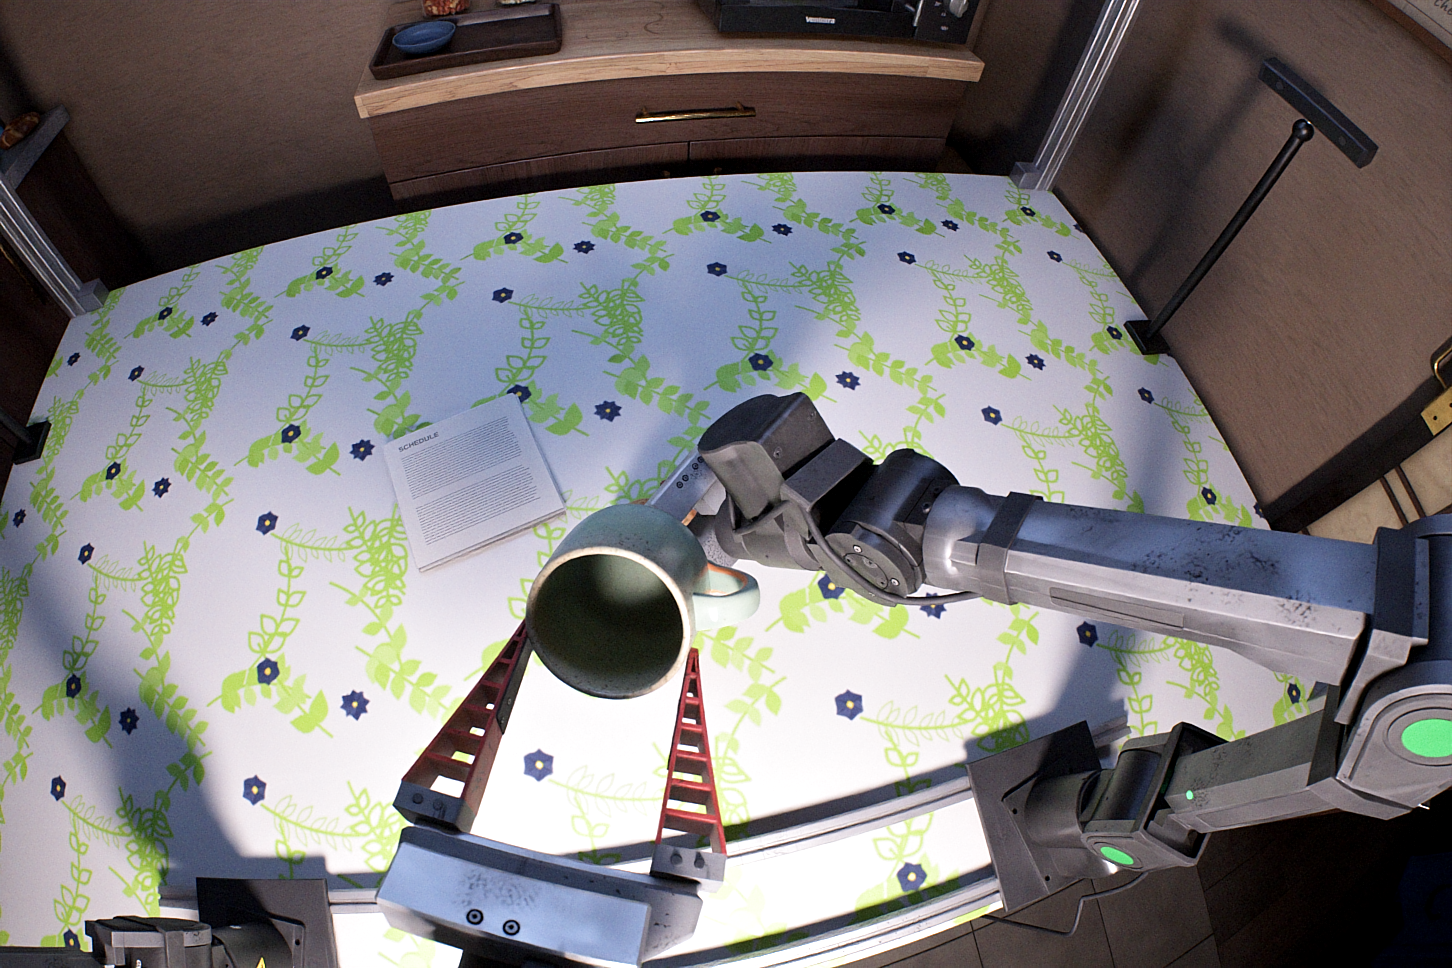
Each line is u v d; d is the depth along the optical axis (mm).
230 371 682
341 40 984
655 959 426
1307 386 717
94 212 1002
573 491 628
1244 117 696
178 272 774
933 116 1037
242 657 517
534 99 869
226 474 612
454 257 789
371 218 1384
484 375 693
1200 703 542
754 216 858
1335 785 166
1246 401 843
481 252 795
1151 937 965
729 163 1064
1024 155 1253
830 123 1023
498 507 601
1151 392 752
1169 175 887
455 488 608
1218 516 660
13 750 424
